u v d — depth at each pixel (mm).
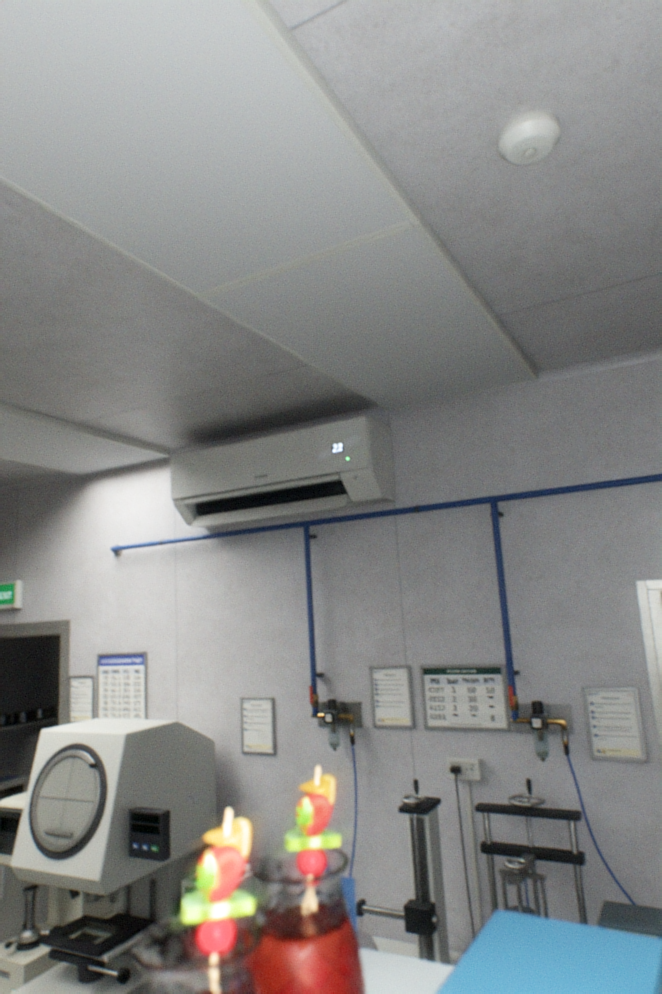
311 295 1726
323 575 2851
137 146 1161
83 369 2222
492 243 1594
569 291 1862
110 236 1420
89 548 3530
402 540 2701
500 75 1096
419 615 2628
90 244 1506
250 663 2969
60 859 2430
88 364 2182
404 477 2732
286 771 2818
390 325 1932
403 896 2521
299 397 2621
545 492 2393
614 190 1419
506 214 1480
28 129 1110
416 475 2708
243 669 2982
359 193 1321
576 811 2195
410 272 1638
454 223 1503
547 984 462
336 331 1952
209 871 392
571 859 2157
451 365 2275
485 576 2525
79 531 3581
